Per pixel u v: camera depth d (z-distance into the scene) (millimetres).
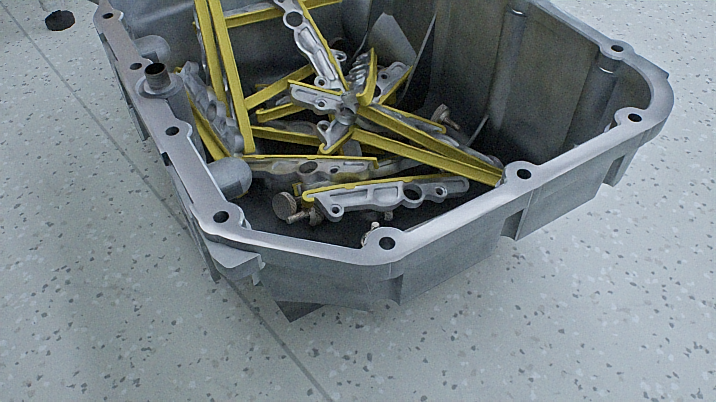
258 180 452
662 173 458
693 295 381
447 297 385
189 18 467
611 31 598
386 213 412
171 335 370
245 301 387
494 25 399
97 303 388
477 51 426
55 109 531
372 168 411
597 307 377
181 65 487
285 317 378
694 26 603
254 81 532
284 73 543
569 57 350
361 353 359
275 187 450
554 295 384
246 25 497
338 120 442
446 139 438
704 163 464
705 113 507
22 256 416
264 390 344
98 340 369
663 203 436
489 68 422
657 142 482
